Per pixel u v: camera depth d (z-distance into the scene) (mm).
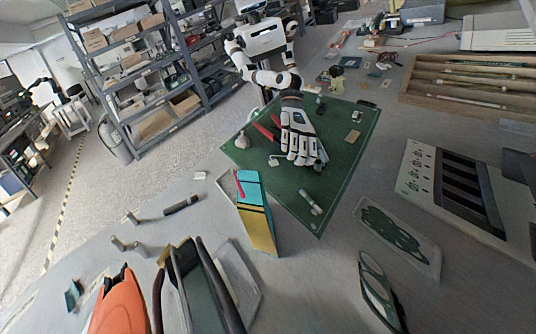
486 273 201
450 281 199
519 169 237
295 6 2884
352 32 896
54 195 1556
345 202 276
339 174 322
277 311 207
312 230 260
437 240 218
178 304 236
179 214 395
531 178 212
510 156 235
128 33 1684
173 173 1385
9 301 849
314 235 253
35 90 4097
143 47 5191
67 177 1797
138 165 1634
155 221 396
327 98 548
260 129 549
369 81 518
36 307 303
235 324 103
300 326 196
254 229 241
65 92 4420
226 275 243
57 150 2552
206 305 135
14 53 3634
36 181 1888
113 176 1594
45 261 951
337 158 354
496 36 426
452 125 318
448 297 193
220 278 123
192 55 5210
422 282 200
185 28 5361
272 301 214
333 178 320
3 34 2774
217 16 2750
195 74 1954
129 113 1708
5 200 1472
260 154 473
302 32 3244
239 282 235
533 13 163
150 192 1272
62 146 2634
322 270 221
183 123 1916
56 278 329
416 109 368
